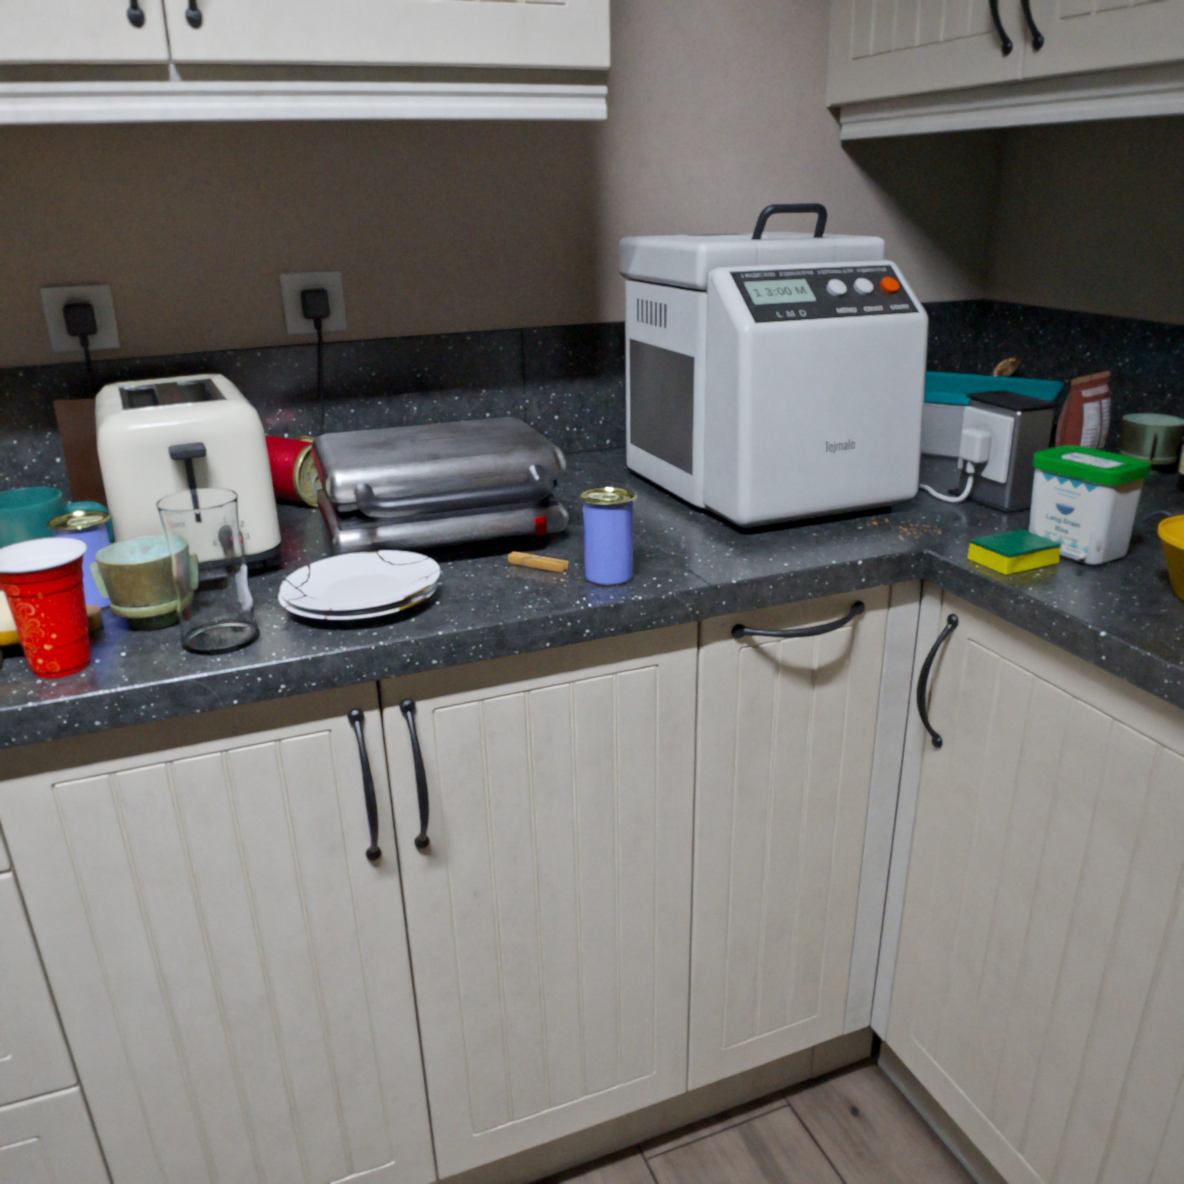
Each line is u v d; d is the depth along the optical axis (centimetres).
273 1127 110.0
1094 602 98.6
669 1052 130.3
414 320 144.3
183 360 133.1
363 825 101.1
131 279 128.7
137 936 95.8
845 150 160.7
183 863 95.0
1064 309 163.5
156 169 125.4
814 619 114.2
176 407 102.9
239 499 104.8
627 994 123.6
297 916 101.8
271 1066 107.1
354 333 141.8
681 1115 146.7
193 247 130.2
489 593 104.0
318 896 101.9
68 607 85.5
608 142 146.0
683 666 109.4
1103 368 157.8
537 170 143.5
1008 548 107.0
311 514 131.3
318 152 131.9
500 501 107.4
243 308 135.1
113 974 96.2
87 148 121.8
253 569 112.1
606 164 147.0
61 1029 96.7
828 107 157.0
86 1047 97.8
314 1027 107.4
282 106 97.6
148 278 129.4
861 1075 155.3
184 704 87.7
